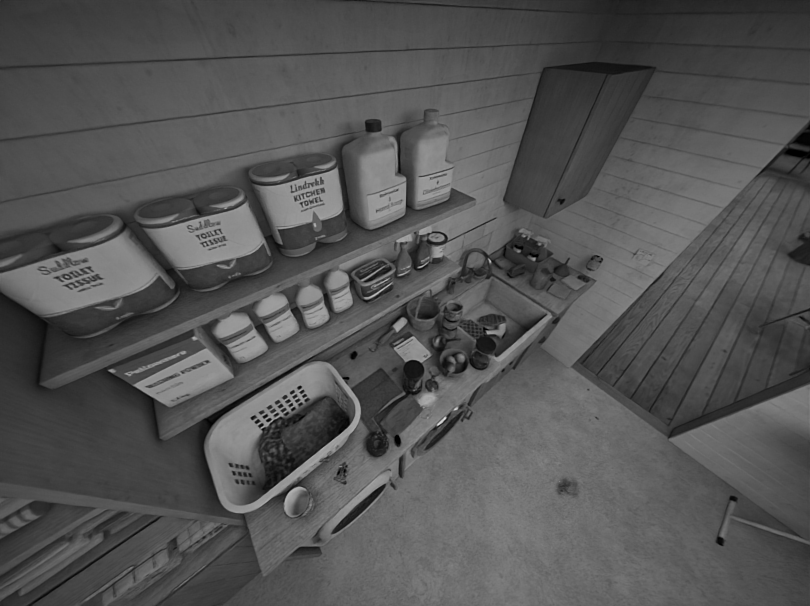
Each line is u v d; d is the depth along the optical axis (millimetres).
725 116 1163
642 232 1573
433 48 839
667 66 1225
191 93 570
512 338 1847
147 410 786
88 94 491
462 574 1523
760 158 1142
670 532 1655
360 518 1693
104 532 739
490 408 2184
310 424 1096
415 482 1828
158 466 698
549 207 1448
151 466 674
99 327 566
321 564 1547
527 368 2441
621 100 1212
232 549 1006
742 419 1606
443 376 1370
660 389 2308
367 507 1513
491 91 1085
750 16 1016
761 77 1056
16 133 468
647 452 1965
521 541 1622
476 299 1982
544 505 1744
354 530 1652
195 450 918
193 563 947
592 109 1124
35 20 420
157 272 598
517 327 1915
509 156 1424
